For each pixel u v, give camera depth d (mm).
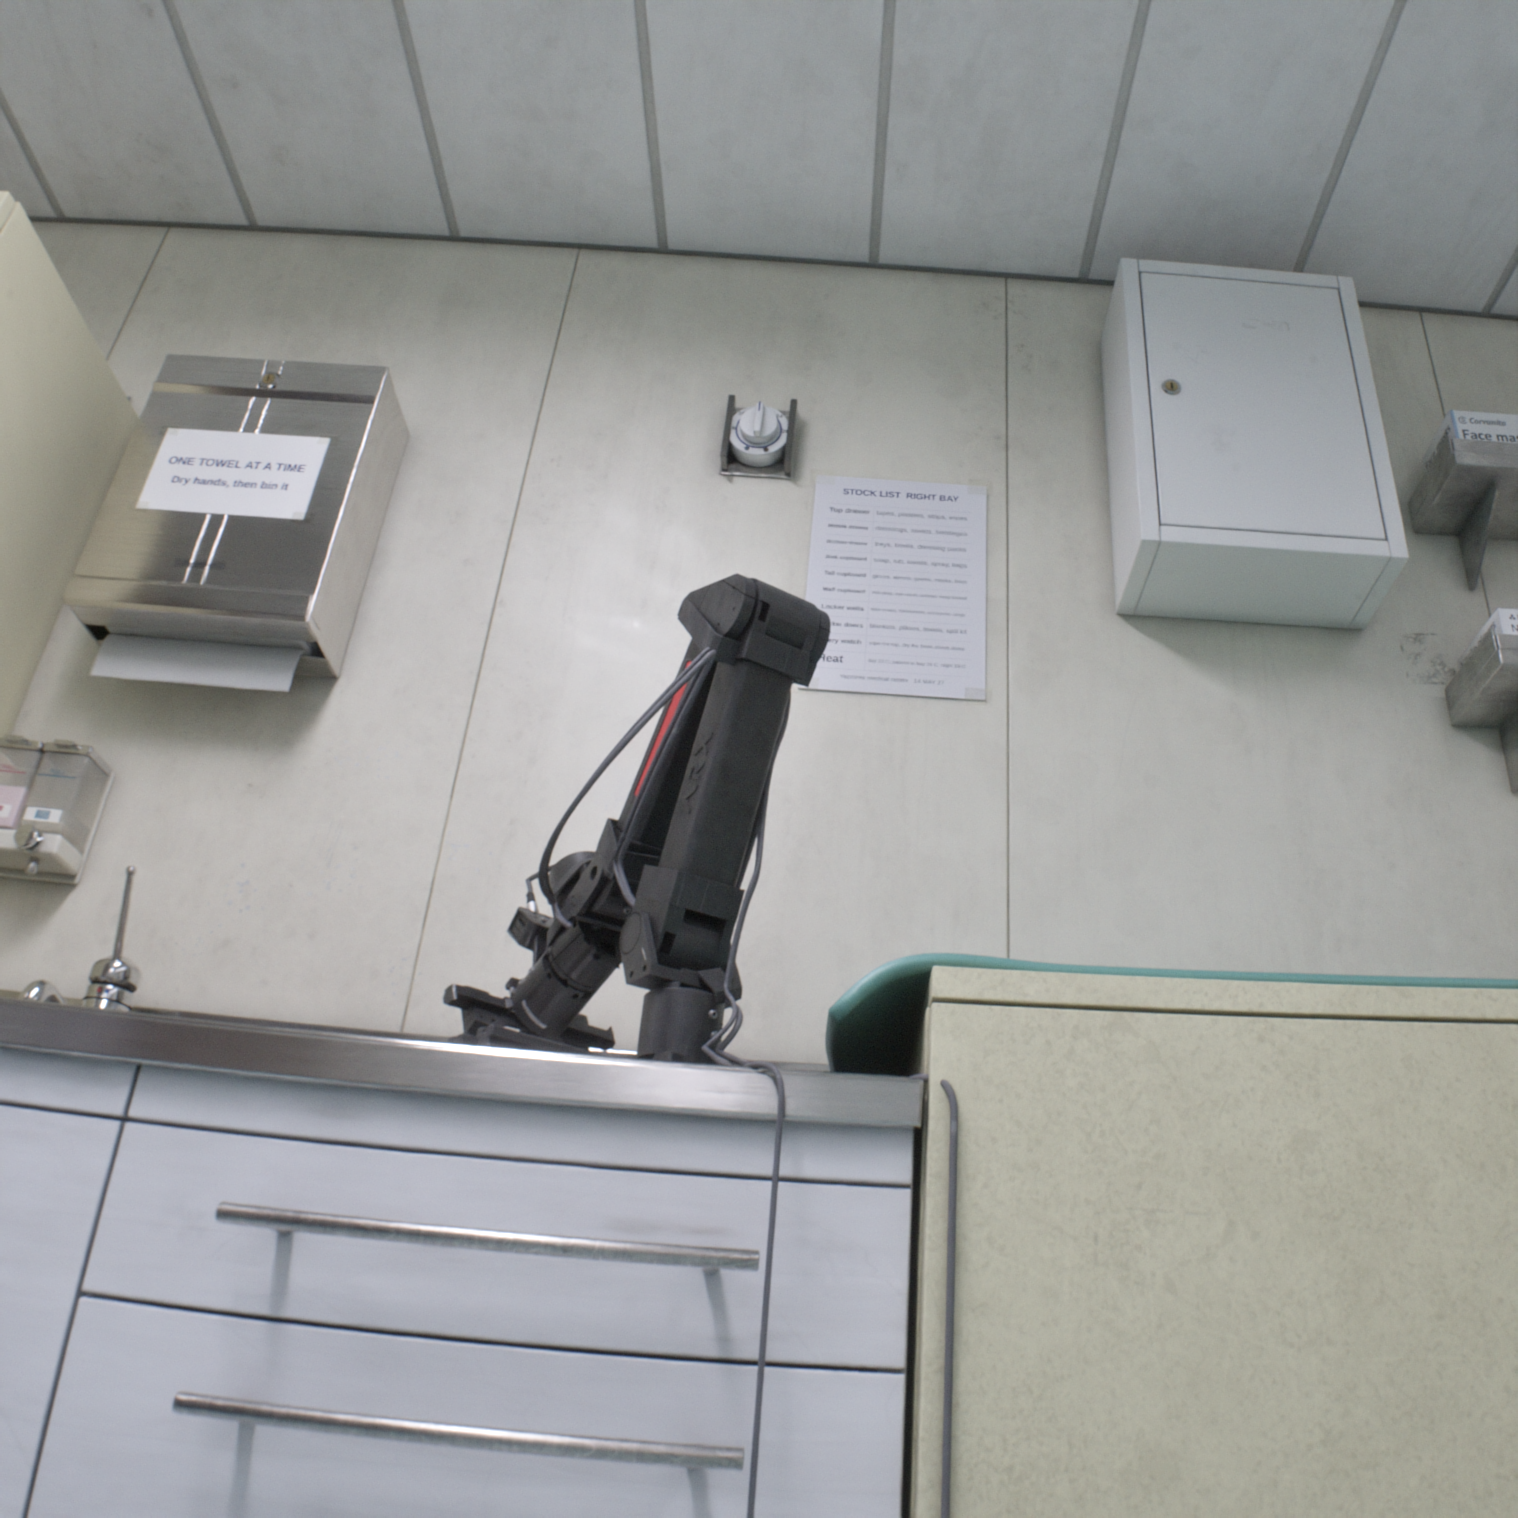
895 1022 1040
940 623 1677
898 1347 799
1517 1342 803
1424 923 1503
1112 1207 840
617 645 1638
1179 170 1839
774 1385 783
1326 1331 804
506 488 1754
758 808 1151
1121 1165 854
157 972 1387
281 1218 777
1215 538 1578
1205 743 1612
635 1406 772
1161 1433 769
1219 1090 883
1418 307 2031
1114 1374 786
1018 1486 750
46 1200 806
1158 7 1638
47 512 1573
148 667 1506
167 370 1664
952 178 1868
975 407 1872
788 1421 773
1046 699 1633
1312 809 1573
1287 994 921
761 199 1910
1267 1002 917
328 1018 1376
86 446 1650
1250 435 1666
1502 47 1654
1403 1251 832
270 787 1510
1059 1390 780
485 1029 900
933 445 1832
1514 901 1522
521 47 1717
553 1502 740
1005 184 1872
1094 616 1700
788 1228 833
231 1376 762
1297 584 1632
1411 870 1537
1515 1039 911
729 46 1708
